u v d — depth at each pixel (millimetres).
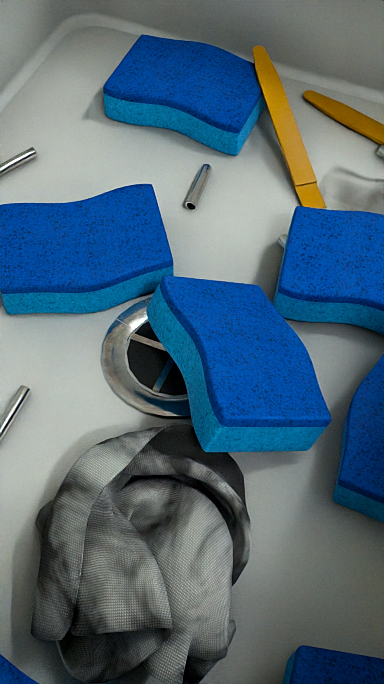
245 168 581
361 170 581
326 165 583
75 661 390
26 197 563
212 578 379
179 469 412
